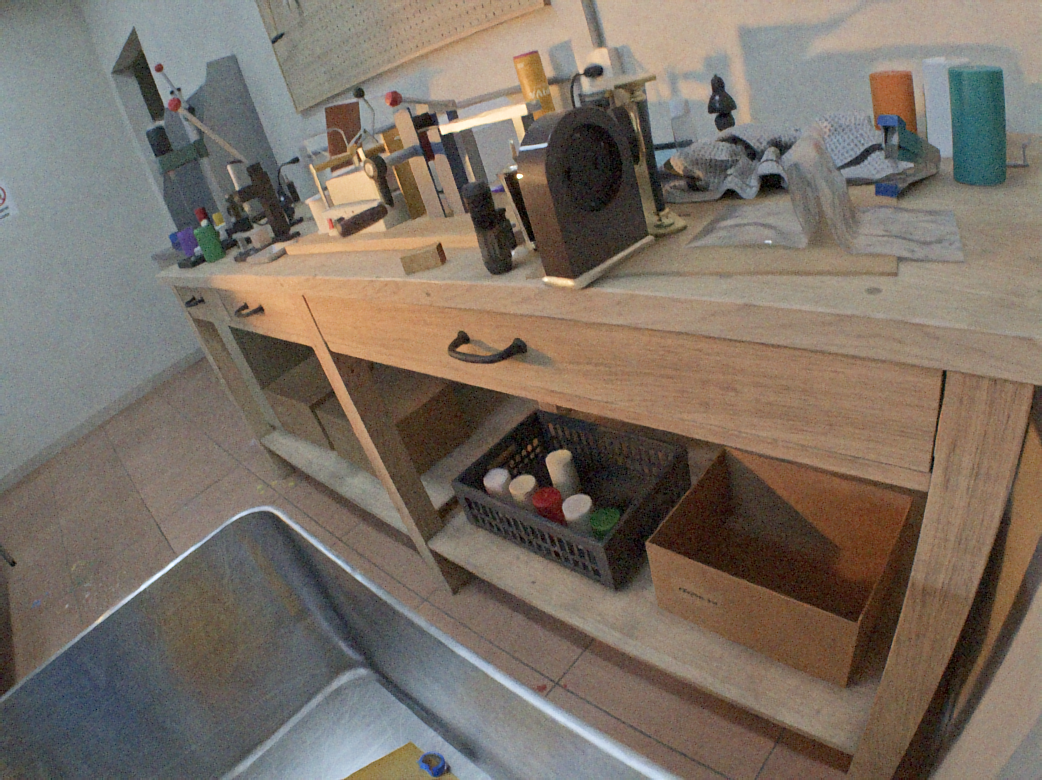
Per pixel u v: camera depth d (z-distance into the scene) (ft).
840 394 1.397
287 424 6.559
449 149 2.612
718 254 1.596
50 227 10.033
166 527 6.896
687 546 3.364
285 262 3.517
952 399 1.169
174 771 1.302
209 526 6.640
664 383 1.819
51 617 5.786
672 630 3.127
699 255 1.627
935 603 1.479
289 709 1.558
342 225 2.484
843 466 1.518
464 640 4.276
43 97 9.276
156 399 11.549
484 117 2.329
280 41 5.107
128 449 9.622
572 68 3.542
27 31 8.606
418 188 3.021
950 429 1.207
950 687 2.658
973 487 1.227
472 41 3.921
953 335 1.013
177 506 7.288
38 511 8.560
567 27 3.376
